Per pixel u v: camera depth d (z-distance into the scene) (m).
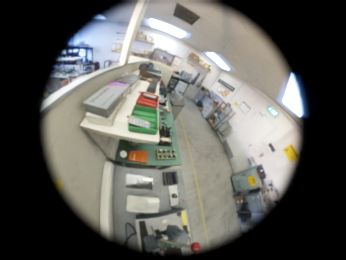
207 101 3.910
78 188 0.071
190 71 3.010
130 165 1.017
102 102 0.139
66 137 0.072
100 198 0.160
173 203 0.352
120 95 0.192
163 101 1.099
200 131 2.488
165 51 1.943
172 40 1.813
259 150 1.211
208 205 0.890
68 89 0.059
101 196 0.171
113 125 0.186
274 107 0.872
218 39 0.809
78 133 0.118
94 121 0.146
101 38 0.964
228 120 2.580
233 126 2.323
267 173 0.752
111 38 1.154
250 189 0.844
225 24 0.340
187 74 2.870
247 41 0.369
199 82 3.374
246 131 1.780
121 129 0.193
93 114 0.137
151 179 0.416
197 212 0.754
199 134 2.353
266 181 0.682
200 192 1.091
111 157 0.343
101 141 0.233
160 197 0.368
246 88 1.780
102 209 0.126
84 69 0.814
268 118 1.062
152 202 0.276
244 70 1.229
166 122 0.877
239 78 1.983
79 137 0.123
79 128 0.122
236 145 2.054
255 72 0.865
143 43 1.750
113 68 0.224
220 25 0.411
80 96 0.105
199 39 1.234
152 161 0.526
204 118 3.244
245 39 0.364
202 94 4.101
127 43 0.217
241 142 1.890
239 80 2.020
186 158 1.575
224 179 1.494
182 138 1.930
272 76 0.463
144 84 0.449
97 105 0.126
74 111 0.094
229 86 2.549
